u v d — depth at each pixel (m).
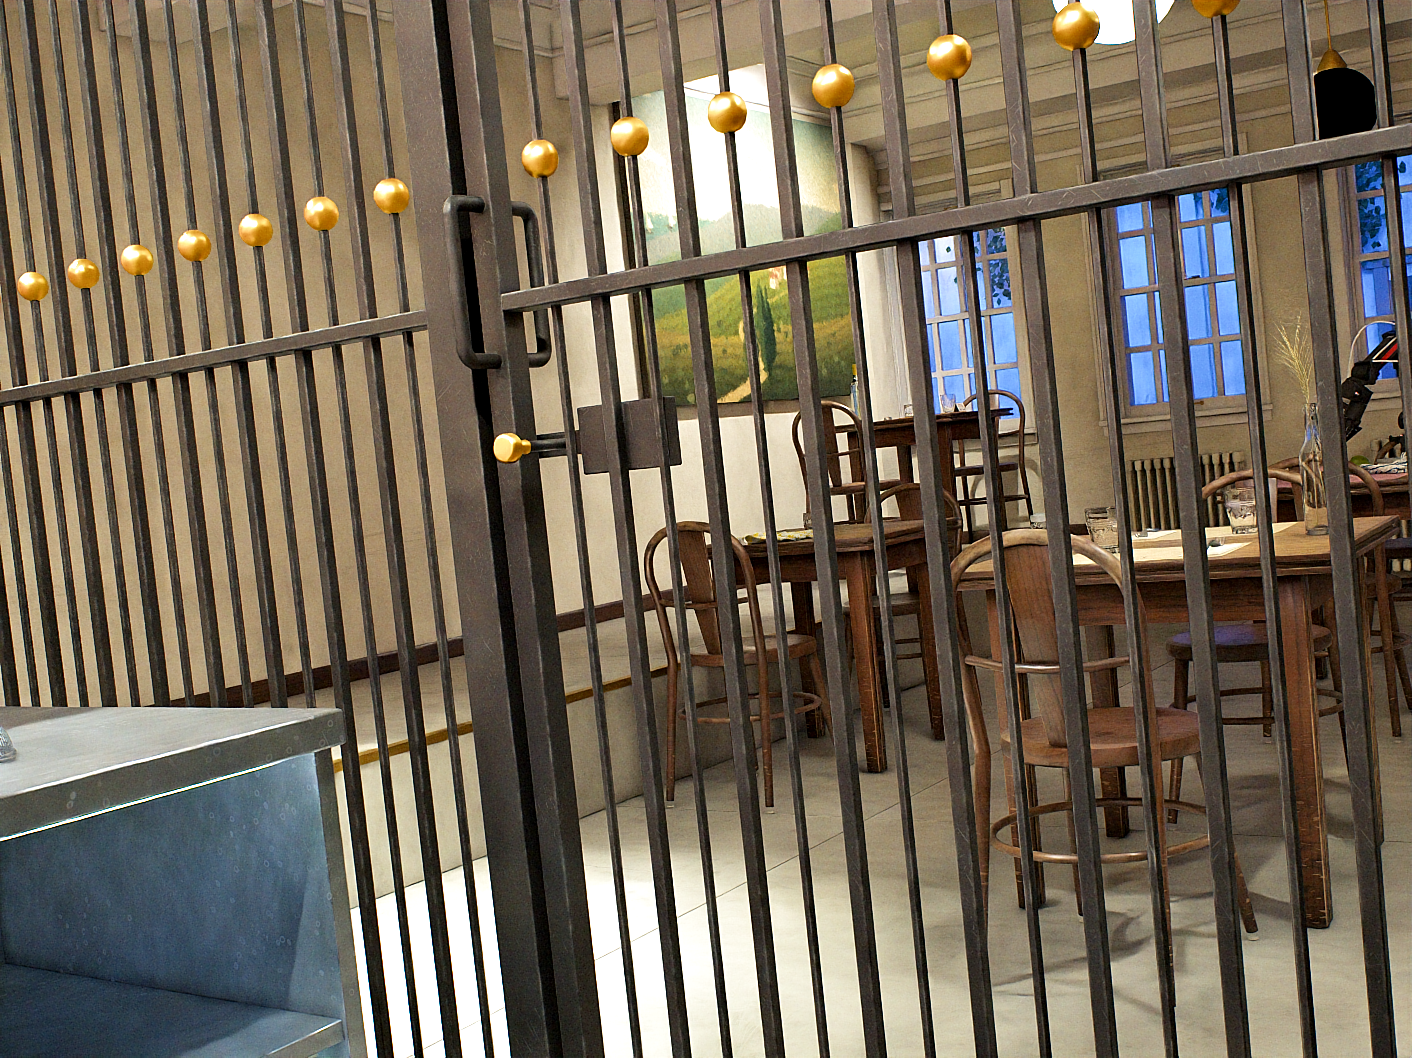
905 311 1.220
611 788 1.434
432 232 1.457
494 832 1.487
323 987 1.348
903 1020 2.903
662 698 5.229
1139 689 1.149
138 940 1.487
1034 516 3.673
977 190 9.039
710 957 3.386
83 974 1.542
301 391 1.600
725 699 5.114
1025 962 3.144
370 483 5.924
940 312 9.443
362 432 5.907
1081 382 8.827
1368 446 8.023
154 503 5.140
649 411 1.378
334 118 5.884
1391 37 7.634
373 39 1.503
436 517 6.200
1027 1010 2.887
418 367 6.168
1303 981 1.104
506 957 1.494
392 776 4.221
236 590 1.692
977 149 9.033
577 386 6.966
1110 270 8.756
